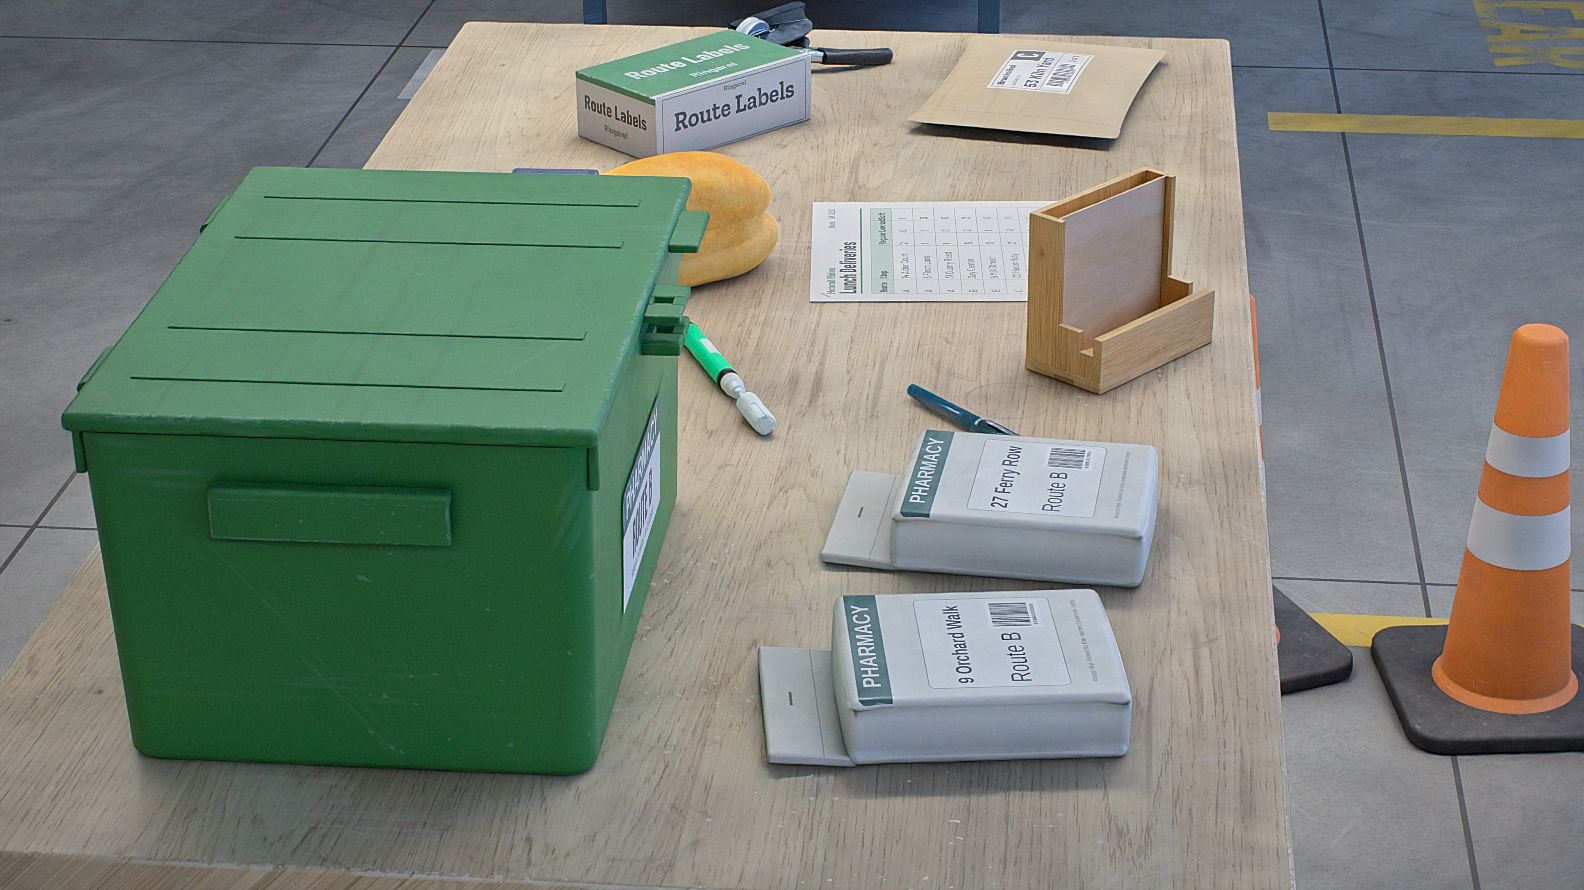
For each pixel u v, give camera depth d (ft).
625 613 5.655
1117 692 5.358
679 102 8.311
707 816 5.246
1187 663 5.729
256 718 5.363
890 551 6.079
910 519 6.022
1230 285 7.486
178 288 5.614
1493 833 10.466
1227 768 5.377
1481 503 10.965
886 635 5.547
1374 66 18.399
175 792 5.334
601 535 5.274
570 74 9.093
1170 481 6.461
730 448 6.634
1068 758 5.413
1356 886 10.171
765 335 7.220
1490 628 11.031
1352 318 14.737
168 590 5.257
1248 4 19.623
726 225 7.449
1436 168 16.707
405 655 5.272
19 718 5.578
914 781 5.346
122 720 5.568
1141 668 5.713
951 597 5.684
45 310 14.985
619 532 5.505
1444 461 13.232
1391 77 18.198
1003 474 6.179
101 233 15.966
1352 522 12.691
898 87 8.950
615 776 5.371
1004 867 5.089
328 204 6.020
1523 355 10.676
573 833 5.199
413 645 5.261
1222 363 7.041
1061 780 5.345
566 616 5.205
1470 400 13.828
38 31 19.317
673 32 9.476
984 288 7.472
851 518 6.244
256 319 5.472
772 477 6.497
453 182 6.131
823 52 9.065
